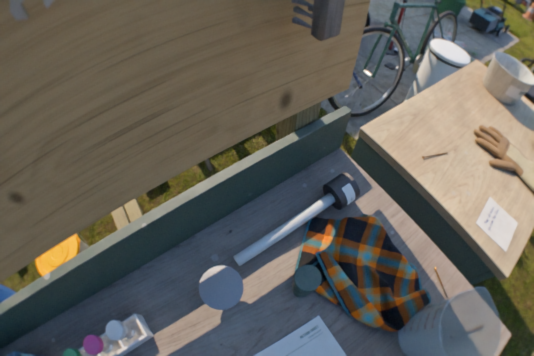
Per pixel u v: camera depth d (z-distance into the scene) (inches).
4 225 8.76
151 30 8.02
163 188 62.18
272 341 16.04
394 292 17.62
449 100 29.61
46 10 5.30
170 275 18.26
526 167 23.16
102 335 14.53
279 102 15.29
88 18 6.35
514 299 46.52
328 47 14.13
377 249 18.96
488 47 112.51
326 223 20.42
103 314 16.32
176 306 17.08
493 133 25.58
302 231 20.35
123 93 9.09
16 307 12.00
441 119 27.58
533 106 30.97
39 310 13.82
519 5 184.58
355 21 13.67
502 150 24.20
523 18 164.74
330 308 17.24
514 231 19.91
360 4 12.81
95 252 14.22
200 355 15.37
